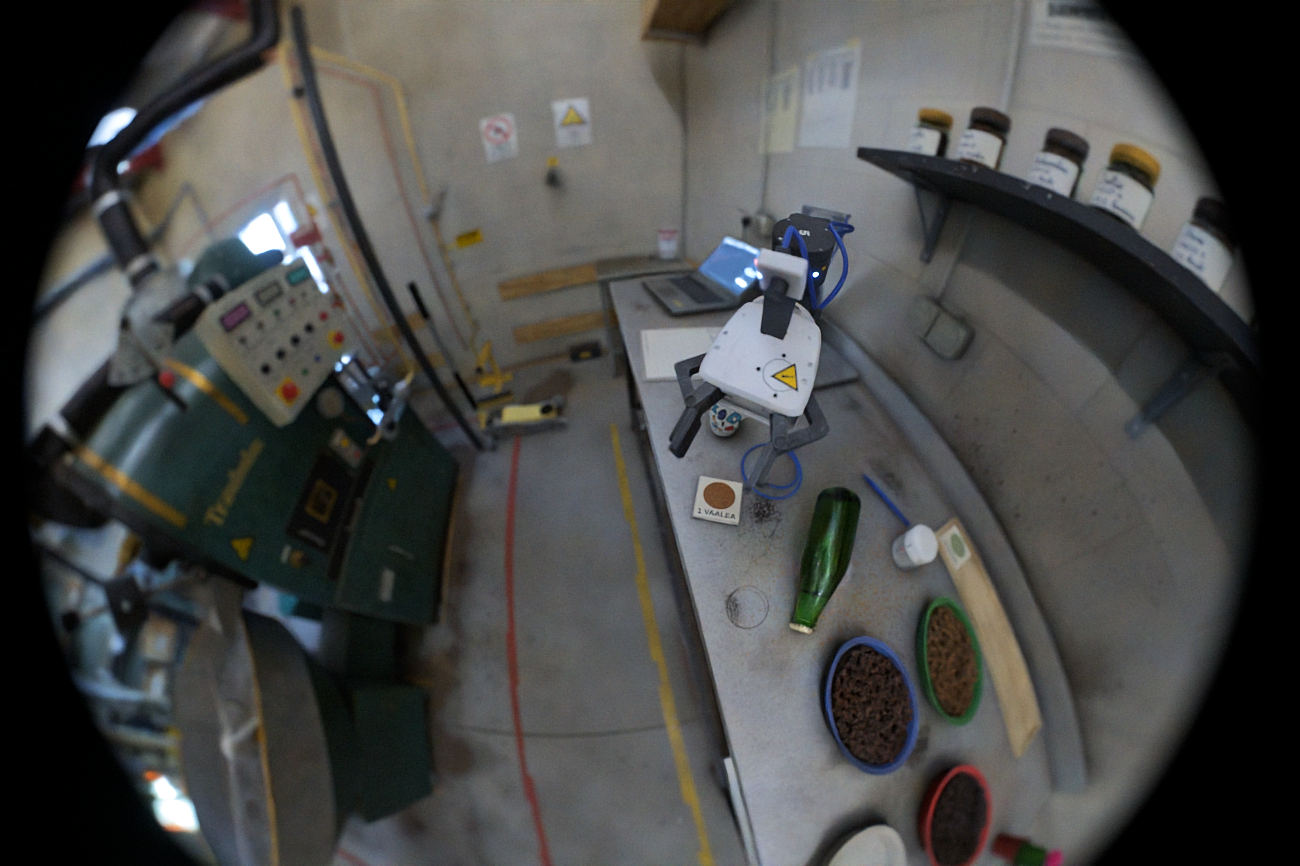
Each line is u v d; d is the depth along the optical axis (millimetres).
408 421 1077
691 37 488
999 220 141
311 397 517
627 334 738
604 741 653
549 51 578
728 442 485
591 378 2040
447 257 1349
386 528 793
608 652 915
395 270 1291
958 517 322
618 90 842
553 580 1124
